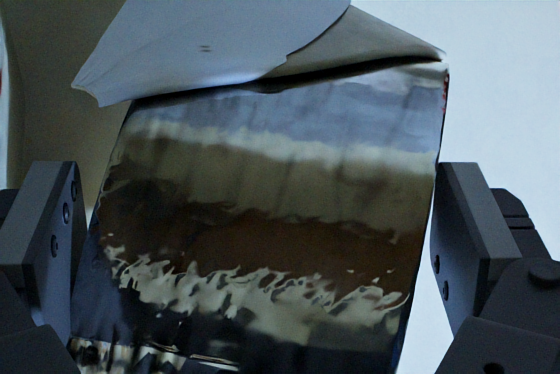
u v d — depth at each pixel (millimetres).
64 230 147
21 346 101
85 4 302
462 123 331
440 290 166
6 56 263
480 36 328
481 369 102
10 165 268
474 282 139
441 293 165
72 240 153
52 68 302
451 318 156
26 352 101
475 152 334
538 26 332
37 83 302
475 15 327
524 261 133
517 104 334
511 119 335
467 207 148
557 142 339
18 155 273
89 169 309
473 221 144
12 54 266
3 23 264
